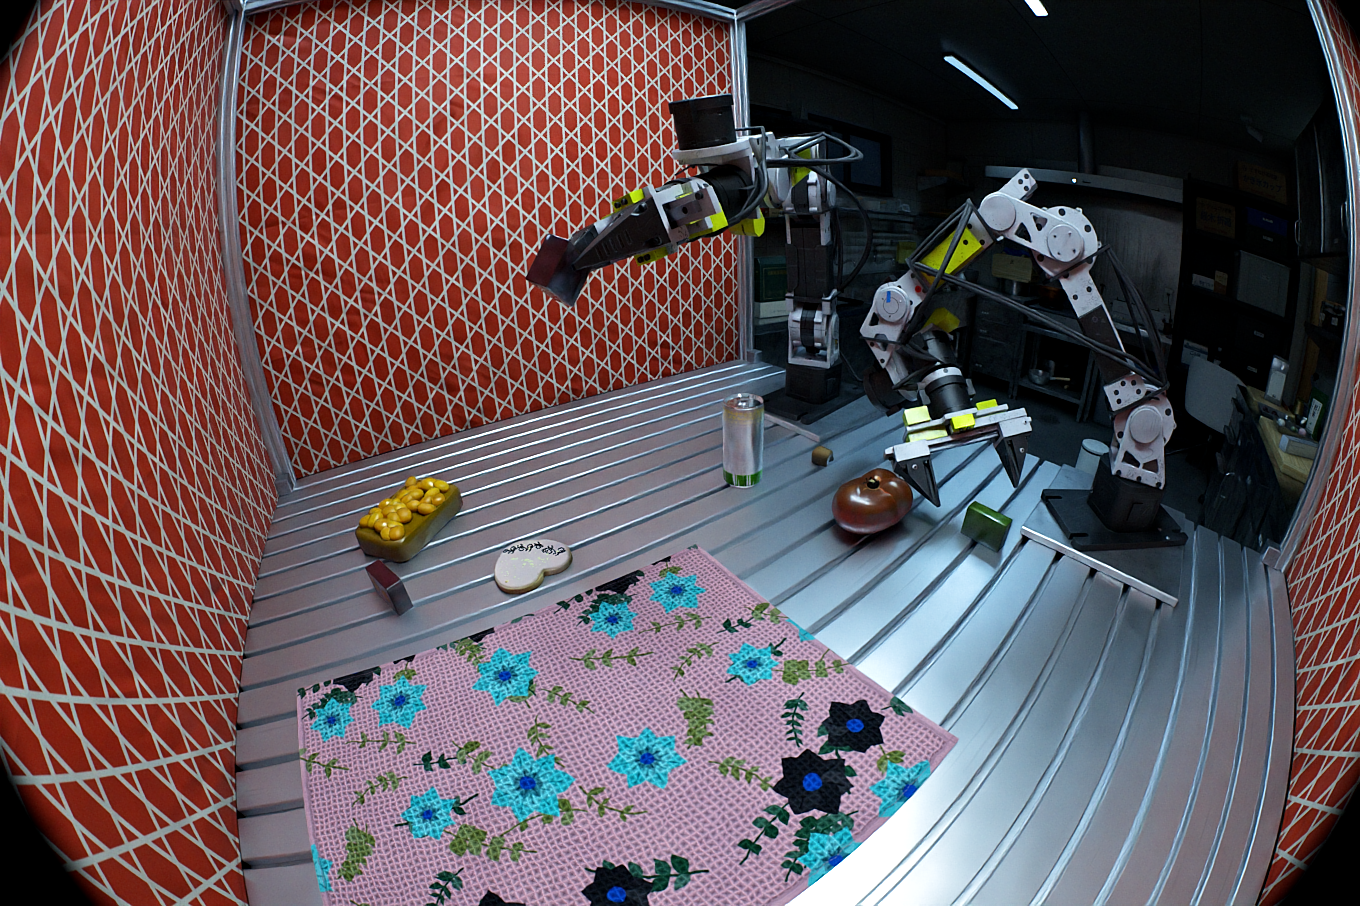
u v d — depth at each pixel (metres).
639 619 0.412
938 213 3.437
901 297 0.550
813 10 1.699
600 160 0.833
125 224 0.192
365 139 0.577
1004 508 0.547
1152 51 0.979
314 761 0.228
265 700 0.267
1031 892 0.129
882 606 0.408
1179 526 0.384
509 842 0.209
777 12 1.759
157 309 0.272
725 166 0.436
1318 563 0.158
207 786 0.140
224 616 0.300
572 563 0.493
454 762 0.261
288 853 0.146
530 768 0.266
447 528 0.550
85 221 0.125
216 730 0.195
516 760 0.271
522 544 0.509
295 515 0.560
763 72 2.369
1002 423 0.500
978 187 3.479
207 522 0.329
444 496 0.562
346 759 0.240
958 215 0.462
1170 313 2.230
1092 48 1.263
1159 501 0.378
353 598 0.425
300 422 0.647
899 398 0.616
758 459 0.612
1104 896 0.097
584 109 0.778
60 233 0.094
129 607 0.150
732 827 0.226
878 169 3.247
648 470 0.683
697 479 0.652
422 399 0.776
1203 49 0.684
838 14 1.711
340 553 0.491
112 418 0.181
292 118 0.485
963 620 0.387
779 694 0.327
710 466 0.685
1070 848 0.151
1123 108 1.818
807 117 2.642
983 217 0.445
